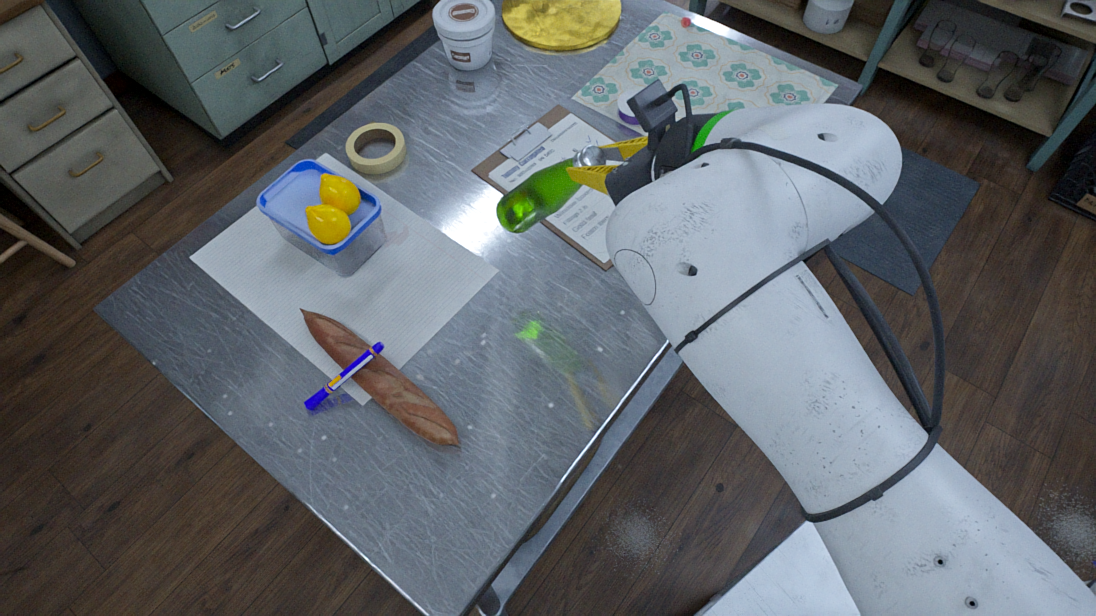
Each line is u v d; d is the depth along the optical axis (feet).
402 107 4.223
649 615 5.325
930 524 1.241
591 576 5.489
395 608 5.394
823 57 8.803
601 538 5.646
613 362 3.245
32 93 6.166
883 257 7.076
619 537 5.647
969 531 1.230
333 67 8.846
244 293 3.502
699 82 4.275
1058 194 7.346
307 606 5.417
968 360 6.439
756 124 1.710
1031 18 6.654
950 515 1.243
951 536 1.228
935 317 1.272
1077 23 6.535
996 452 5.956
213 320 3.422
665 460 5.989
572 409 3.121
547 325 3.362
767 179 1.469
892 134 1.608
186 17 6.653
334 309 3.437
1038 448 5.966
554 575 5.500
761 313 1.352
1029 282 6.890
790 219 1.472
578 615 5.337
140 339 3.373
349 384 3.211
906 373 1.425
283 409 3.154
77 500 5.916
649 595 5.403
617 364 3.239
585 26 4.542
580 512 5.765
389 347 3.313
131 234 7.495
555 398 3.152
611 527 5.692
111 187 7.263
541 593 5.430
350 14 8.285
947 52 7.917
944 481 1.278
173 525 5.782
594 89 4.263
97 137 6.860
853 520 1.303
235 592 5.484
